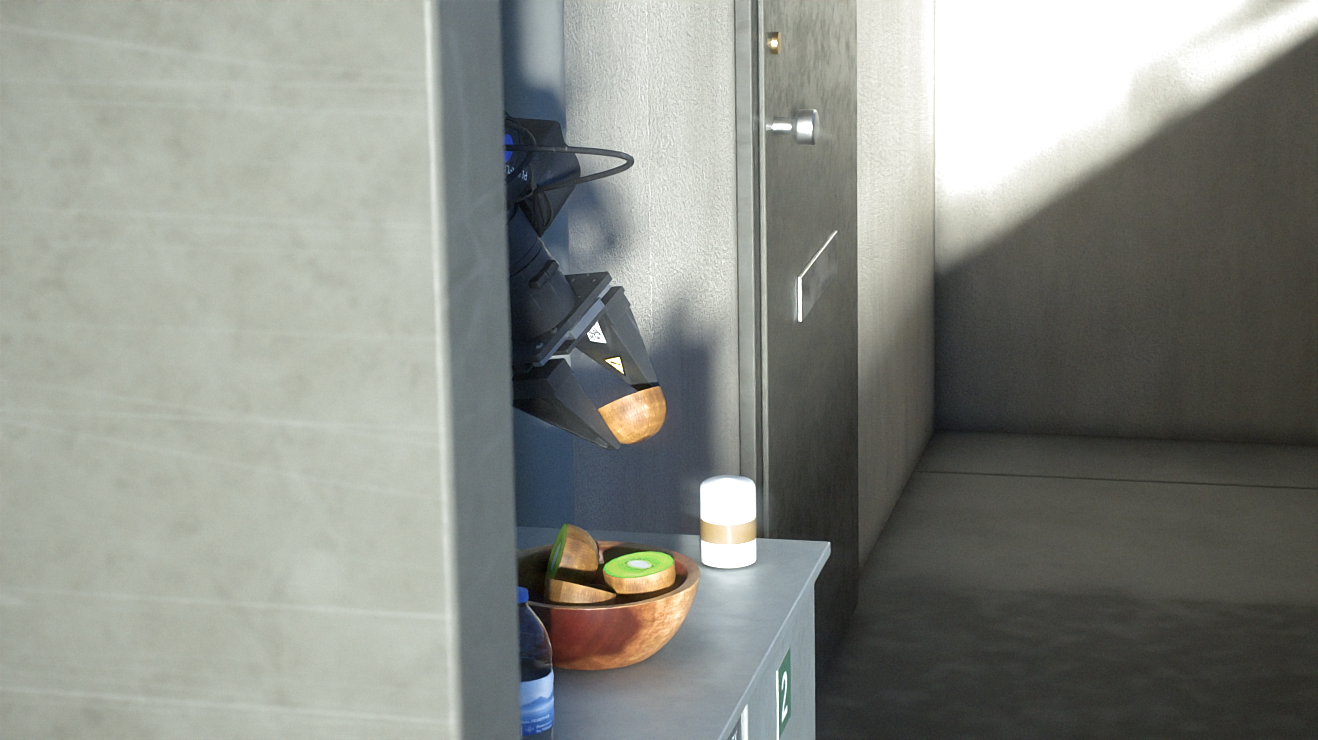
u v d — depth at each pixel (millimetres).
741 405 5003
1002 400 6999
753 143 4906
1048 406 6983
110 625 603
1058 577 6117
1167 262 6858
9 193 587
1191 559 6201
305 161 573
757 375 5002
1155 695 5538
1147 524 6404
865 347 6126
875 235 6189
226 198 578
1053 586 6069
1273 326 6846
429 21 562
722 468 4906
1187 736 5362
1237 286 6841
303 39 567
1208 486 6627
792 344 5213
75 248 586
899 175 6443
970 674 5647
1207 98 6760
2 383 596
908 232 6582
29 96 581
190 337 585
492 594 608
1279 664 5667
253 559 593
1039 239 6901
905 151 6505
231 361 585
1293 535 6325
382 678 593
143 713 605
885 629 5866
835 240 5514
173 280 584
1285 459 6791
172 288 584
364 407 581
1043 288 6924
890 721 5447
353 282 576
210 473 591
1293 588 6037
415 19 562
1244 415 6903
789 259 5161
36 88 581
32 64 580
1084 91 6808
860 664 5701
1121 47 6771
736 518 2935
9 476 600
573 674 2704
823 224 5441
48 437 596
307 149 572
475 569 597
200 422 589
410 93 566
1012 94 6839
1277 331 6847
